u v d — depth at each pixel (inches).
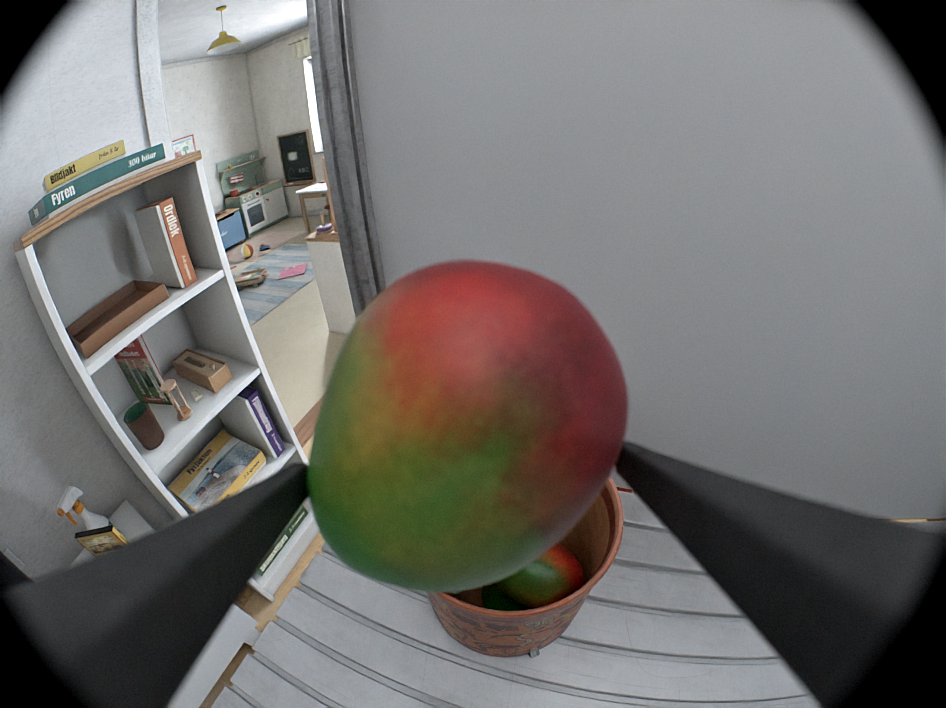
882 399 10.23
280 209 188.92
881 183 6.83
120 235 29.12
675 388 14.72
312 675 11.85
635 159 10.78
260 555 2.50
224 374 35.14
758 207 9.77
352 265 16.12
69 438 26.15
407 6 10.10
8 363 18.83
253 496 2.75
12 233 17.27
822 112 6.93
